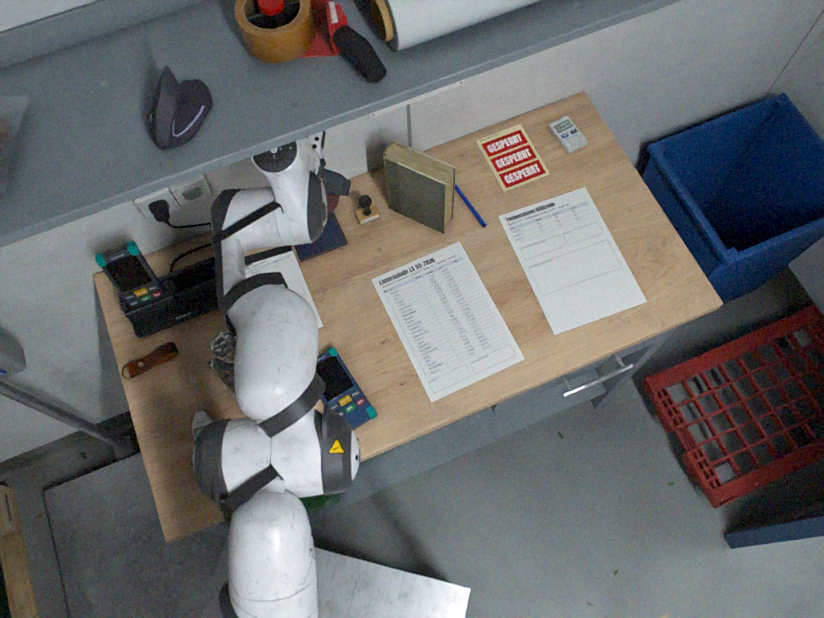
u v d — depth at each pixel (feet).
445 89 4.664
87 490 7.055
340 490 2.969
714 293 4.707
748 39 5.716
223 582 4.240
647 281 4.755
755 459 6.742
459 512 7.122
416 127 4.931
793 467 6.701
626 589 6.802
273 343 2.884
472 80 4.717
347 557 4.274
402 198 4.782
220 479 2.852
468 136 5.247
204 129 3.019
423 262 4.856
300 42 3.067
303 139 3.518
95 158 2.978
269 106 3.055
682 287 4.731
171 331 4.716
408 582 4.210
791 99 6.722
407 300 4.750
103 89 3.117
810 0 5.571
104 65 3.169
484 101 4.987
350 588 4.207
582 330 4.634
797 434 7.323
